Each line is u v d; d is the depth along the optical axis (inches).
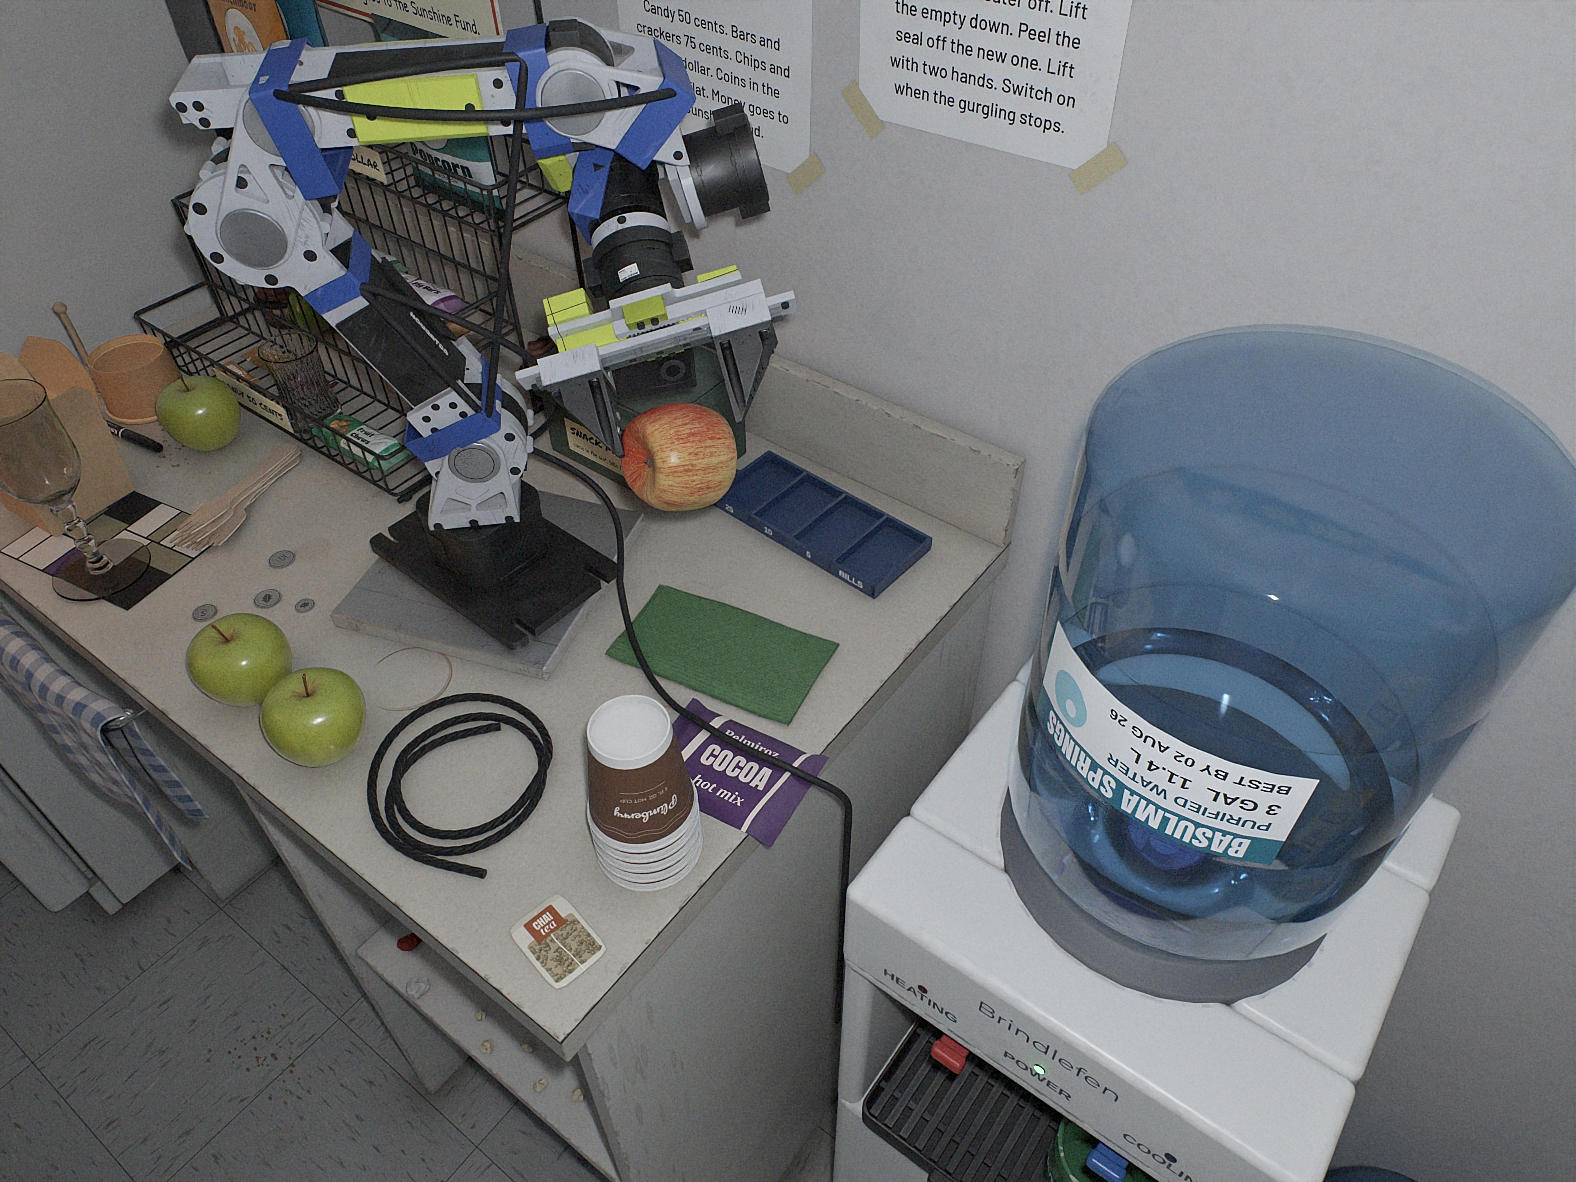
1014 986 27.58
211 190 28.76
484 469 35.77
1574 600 30.99
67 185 49.74
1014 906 29.11
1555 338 27.49
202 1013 66.00
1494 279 27.55
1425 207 27.54
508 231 30.26
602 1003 29.99
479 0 40.55
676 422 29.19
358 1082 63.09
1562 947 38.23
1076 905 28.39
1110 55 29.95
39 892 64.38
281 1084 63.06
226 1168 60.00
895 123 35.25
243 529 43.00
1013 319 36.84
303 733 33.18
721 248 43.22
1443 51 25.49
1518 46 24.63
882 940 29.83
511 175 29.27
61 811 63.13
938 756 48.54
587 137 28.94
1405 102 26.51
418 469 45.54
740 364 29.75
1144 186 31.52
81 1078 63.44
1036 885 29.01
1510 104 25.31
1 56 45.83
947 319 38.51
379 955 50.83
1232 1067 26.18
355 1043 64.65
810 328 42.80
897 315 39.77
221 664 34.83
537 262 49.55
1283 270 30.52
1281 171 29.07
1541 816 35.69
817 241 40.04
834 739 35.83
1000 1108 38.88
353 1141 60.88
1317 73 27.27
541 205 43.95
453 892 31.93
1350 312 30.09
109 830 66.29
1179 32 28.62
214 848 68.61
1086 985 27.59
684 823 30.75
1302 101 27.82
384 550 40.58
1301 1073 26.08
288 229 29.48
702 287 30.10
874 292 39.80
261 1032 65.17
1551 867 36.60
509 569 39.11
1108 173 31.87
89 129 49.50
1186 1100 25.65
